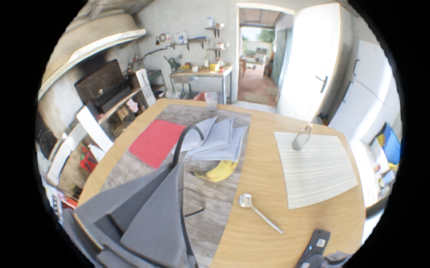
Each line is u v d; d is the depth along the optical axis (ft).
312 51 2.342
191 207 0.641
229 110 1.478
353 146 1.535
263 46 22.369
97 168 0.774
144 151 1.001
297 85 3.984
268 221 0.518
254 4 2.615
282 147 0.976
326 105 4.791
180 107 1.602
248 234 0.482
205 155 0.856
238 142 0.795
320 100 2.613
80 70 1.947
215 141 0.756
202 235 0.490
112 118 5.633
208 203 0.666
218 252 0.395
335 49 1.236
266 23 9.658
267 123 1.258
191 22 4.104
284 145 0.991
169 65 6.688
